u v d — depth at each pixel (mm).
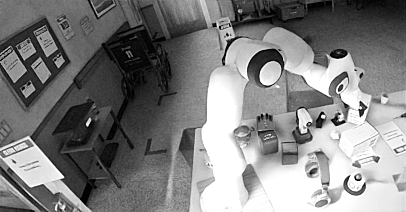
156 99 3392
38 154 819
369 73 2039
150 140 2716
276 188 920
